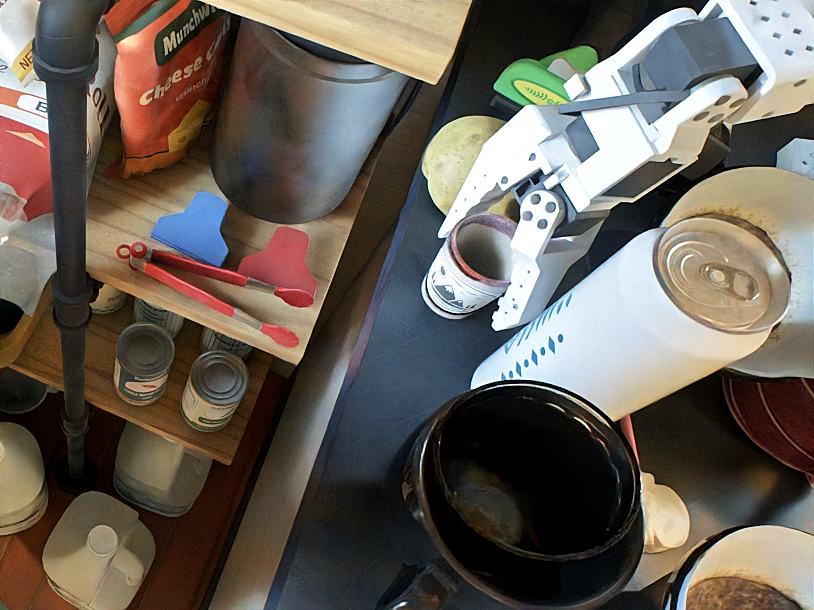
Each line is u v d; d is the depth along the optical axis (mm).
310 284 708
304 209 722
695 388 476
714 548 332
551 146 399
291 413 1155
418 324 488
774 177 398
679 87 341
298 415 1065
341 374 850
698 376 334
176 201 755
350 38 386
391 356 477
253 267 714
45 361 1065
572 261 425
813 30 328
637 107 359
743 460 457
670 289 312
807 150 543
